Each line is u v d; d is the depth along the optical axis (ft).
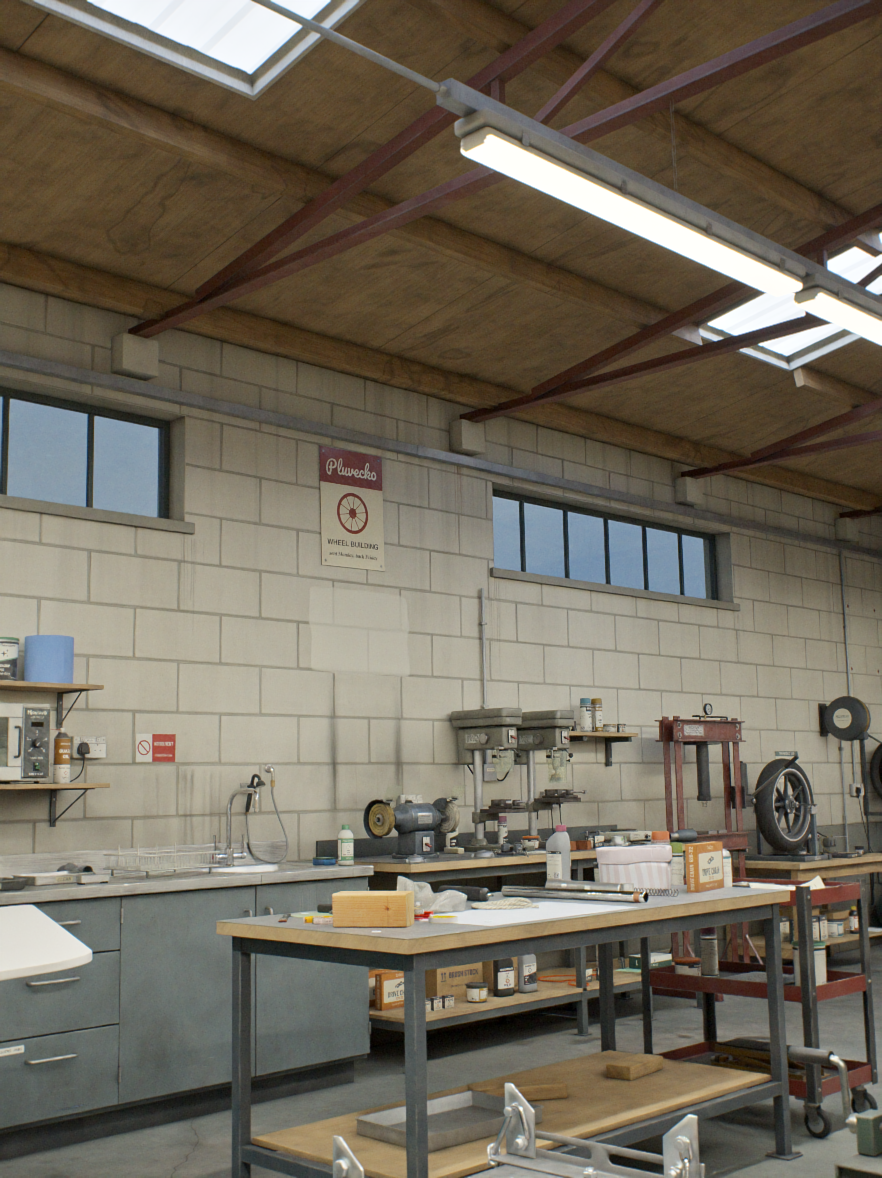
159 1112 16.479
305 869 18.377
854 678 33.598
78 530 18.557
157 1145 15.525
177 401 19.809
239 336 19.741
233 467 20.578
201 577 19.927
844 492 32.400
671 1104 13.451
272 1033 17.526
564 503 26.819
